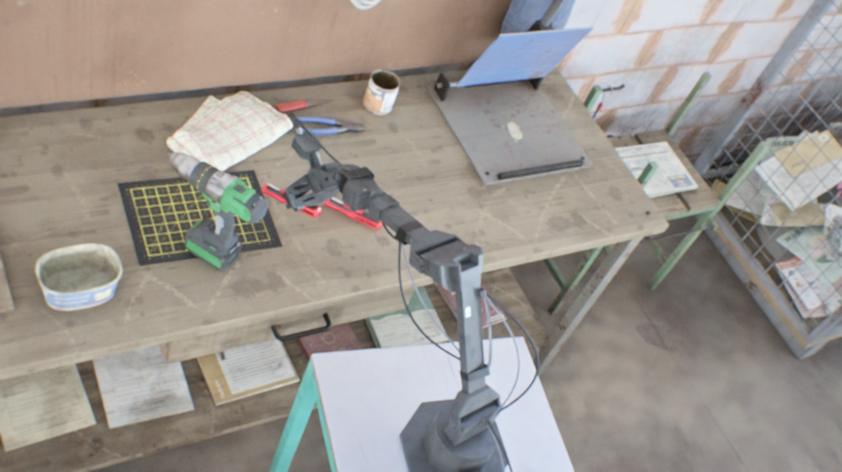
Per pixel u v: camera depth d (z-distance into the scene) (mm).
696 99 3115
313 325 2049
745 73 3384
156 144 2077
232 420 2407
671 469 2968
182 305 1838
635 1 2762
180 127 2129
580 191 2375
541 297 3267
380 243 2081
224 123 2130
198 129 2101
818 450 3187
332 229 2067
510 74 2417
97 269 1830
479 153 2345
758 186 3640
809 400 3319
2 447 2200
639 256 3534
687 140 3608
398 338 2698
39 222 1865
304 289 1945
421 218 2163
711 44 3130
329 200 2087
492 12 2418
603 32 2817
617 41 2886
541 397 1927
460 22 2396
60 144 2002
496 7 2409
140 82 2099
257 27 2117
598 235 2293
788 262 3448
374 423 1780
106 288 1749
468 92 2483
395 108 2374
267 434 2654
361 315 2108
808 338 3301
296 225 2045
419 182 2234
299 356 2582
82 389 2340
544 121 2497
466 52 2502
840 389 3395
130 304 1807
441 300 2845
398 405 1819
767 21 3165
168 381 2416
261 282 1925
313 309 1954
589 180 2411
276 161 2147
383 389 1832
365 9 2216
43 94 2010
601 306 3320
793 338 3434
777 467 3092
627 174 2469
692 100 3108
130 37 1987
